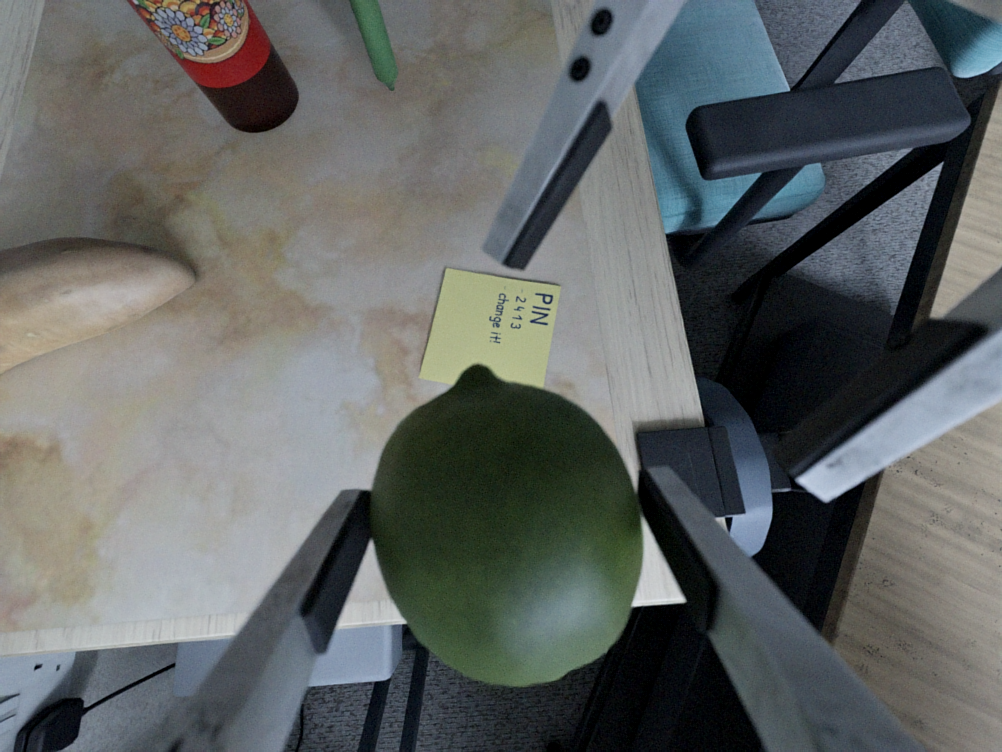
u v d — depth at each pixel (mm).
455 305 244
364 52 296
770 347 833
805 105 339
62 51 307
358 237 259
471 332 239
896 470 373
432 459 72
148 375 241
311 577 68
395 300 247
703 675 610
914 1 440
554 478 68
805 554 645
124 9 316
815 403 703
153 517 221
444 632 68
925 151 544
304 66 295
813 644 51
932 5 423
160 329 248
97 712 537
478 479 68
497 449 70
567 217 256
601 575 68
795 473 65
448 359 235
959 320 56
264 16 309
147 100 293
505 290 245
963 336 54
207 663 552
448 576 66
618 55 61
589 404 226
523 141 272
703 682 608
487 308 242
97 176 278
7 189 278
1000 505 363
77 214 271
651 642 711
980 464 372
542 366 231
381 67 263
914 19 1213
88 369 243
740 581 60
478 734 815
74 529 221
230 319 248
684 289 1032
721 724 595
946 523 361
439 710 827
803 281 866
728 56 587
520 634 65
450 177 267
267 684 54
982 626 341
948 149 502
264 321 247
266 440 229
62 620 210
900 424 58
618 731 682
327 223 262
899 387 58
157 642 207
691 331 1004
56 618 210
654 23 63
